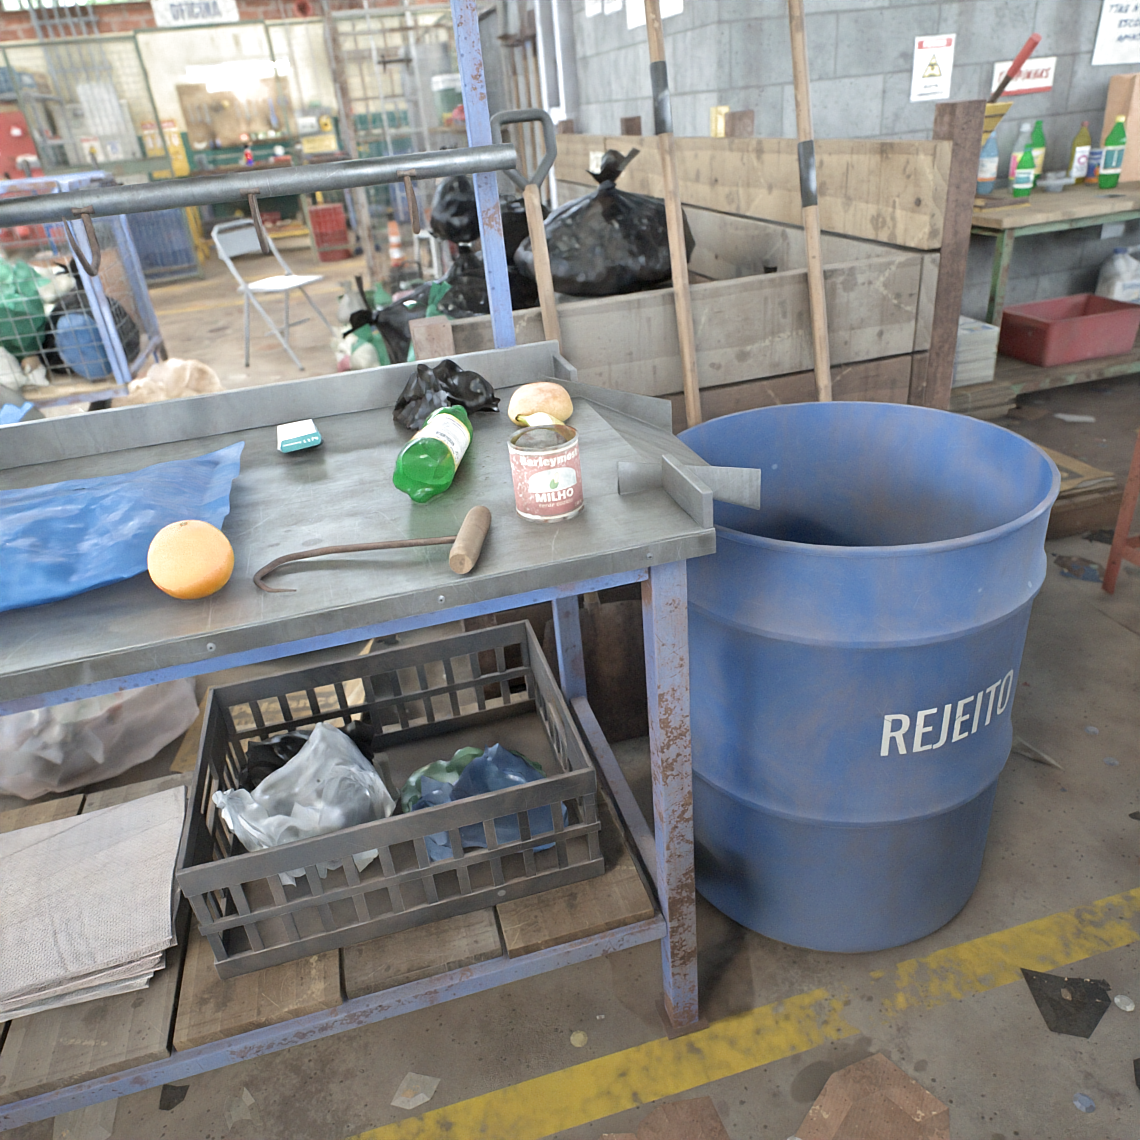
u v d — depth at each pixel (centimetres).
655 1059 123.0
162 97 1075.8
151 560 79.4
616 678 183.5
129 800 144.4
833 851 124.2
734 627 112.8
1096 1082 114.8
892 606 103.9
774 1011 127.8
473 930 115.1
